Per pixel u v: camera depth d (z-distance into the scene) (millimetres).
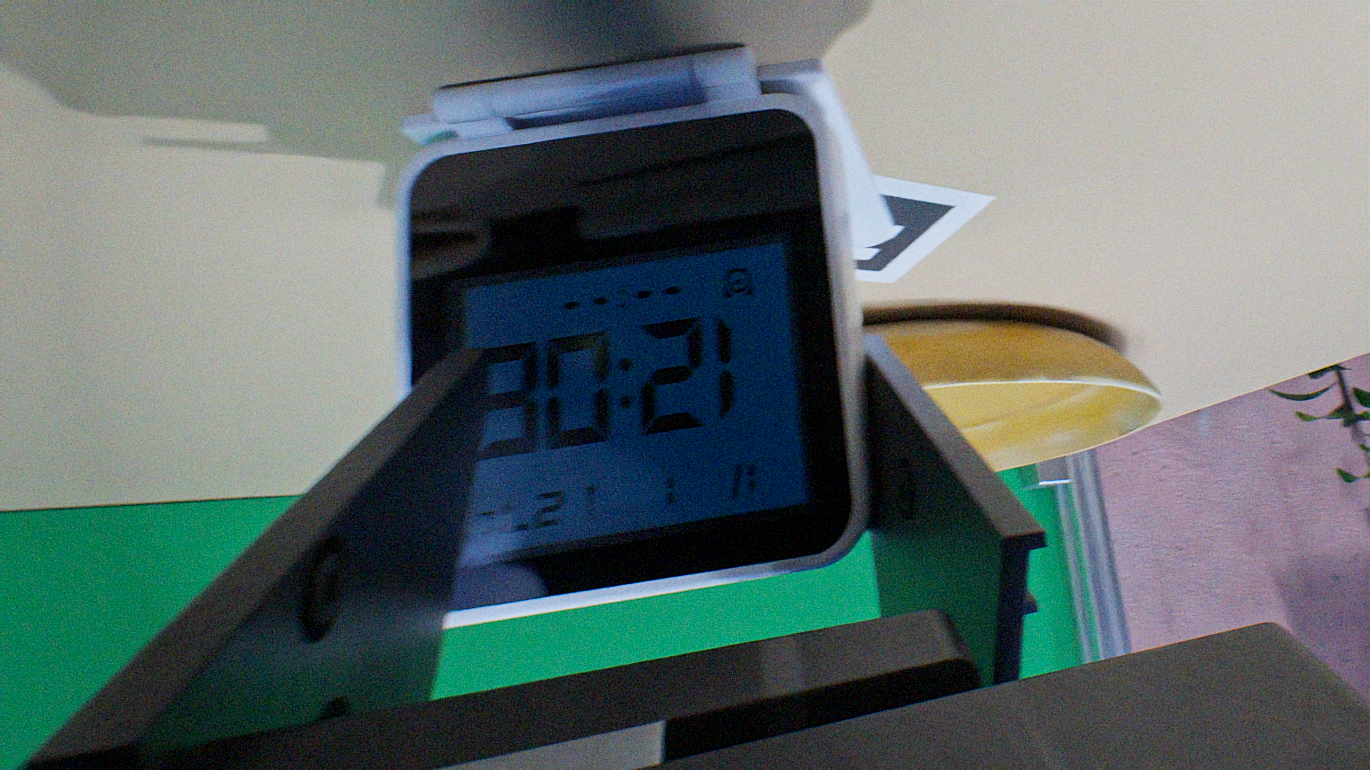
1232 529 1507
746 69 121
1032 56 137
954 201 185
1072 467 593
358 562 71
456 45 114
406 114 127
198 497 344
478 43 114
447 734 51
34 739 297
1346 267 280
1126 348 343
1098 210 202
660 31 118
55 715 303
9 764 292
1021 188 184
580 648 403
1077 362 256
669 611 432
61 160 125
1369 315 353
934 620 67
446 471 97
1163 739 51
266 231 153
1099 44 137
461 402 102
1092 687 55
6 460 258
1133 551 1354
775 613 461
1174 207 208
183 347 197
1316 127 177
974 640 78
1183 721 53
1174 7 130
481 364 112
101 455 268
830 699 59
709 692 57
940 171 171
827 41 125
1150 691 55
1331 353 420
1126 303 281
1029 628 549
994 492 80
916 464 99
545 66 121
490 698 55
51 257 150
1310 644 1493
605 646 409
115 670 315
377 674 76
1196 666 58
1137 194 197
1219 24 137
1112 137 168
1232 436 1619
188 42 106
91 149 123
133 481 305
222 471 310
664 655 422
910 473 101
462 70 119
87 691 309
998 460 432
